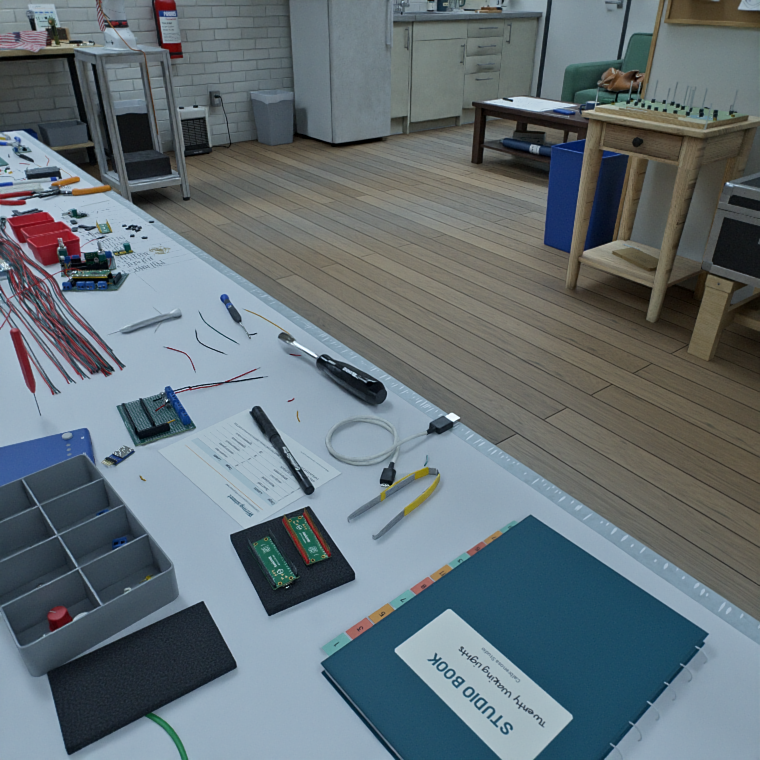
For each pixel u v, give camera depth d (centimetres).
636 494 170.1
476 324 254.1
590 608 45.9
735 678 42.5
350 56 491.7
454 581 47.9
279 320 87.1
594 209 301.8
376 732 39.2
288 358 78.3
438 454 62.6
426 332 248.1
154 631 44.7
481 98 604.7
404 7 570.8
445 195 407.6
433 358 231.0
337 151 511.4
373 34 495.7
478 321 256.4
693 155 222.4
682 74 259.1
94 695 40.6
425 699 40.0
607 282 290.5
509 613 45.5
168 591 46.7
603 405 205.9
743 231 206.2
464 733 38.2
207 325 85.7
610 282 290.6
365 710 39.3
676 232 236.5
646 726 39.8
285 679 42.3
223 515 55.3
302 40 508.0
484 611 45.6
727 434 193.0
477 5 591.8
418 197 403.5
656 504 166.9
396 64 534.1
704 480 175.1
